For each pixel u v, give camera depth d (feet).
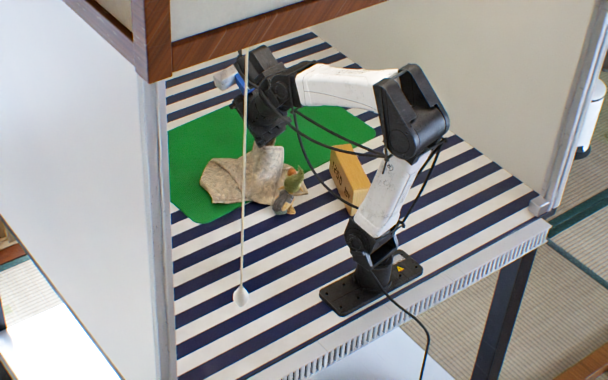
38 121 4.541
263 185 6.033
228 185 6.102
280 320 5.323
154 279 4.082
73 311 5.483
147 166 3.681
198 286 5.488
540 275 10.071
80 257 4.788
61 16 3.792
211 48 1.319
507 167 6.516
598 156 11.814
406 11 6.785
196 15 1.282
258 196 6.040
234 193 6.090
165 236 3.970
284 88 5.112
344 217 6.045
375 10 7.065
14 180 5.296
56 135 4.393
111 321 4.750
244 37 1.347
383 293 5.507
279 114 5.139
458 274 5.719
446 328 9.392
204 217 5.938
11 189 5.422
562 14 5.648
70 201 4.584
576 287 9.964
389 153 4.817
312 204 6.125
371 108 4.780
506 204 6.252
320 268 5.669
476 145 6.693
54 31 3.919
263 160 5.972
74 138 4.200
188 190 6.133
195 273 5.568
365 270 5.406
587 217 10.873
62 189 4.620
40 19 4.005
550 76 5.901
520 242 5.982
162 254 4.056
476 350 9.192
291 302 5.436
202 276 5.553
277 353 5.135
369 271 5.351
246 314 5.342
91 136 4.011
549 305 9.732
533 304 9.729
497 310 6.870
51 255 5.229
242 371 5.023
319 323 5.324
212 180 6.094
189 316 5.302
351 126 6.805
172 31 1.271
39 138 4.627
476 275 5.833
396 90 4.612
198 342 5.159
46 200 4.918
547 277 10.054
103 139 3.907
